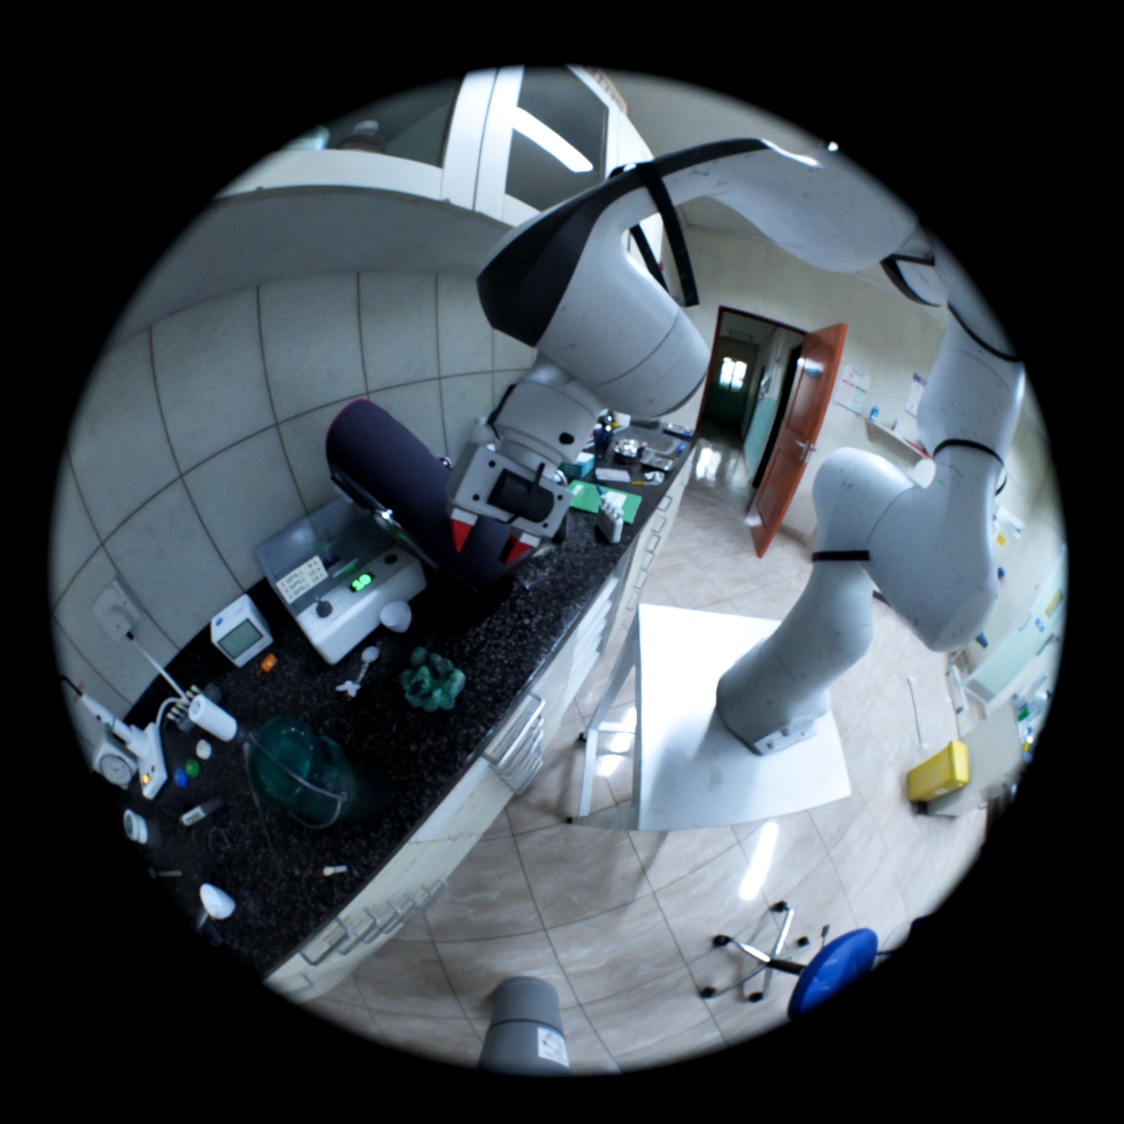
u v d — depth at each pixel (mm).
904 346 774
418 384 544
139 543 132
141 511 127
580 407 227
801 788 253
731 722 341
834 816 641
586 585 521
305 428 372
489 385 731
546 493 266
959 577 72
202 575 267
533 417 222
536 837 770
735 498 3060
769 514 2075
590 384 184
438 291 436
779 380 2633
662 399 173
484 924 481
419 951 332
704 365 156
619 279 106
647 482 905
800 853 566
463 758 287
